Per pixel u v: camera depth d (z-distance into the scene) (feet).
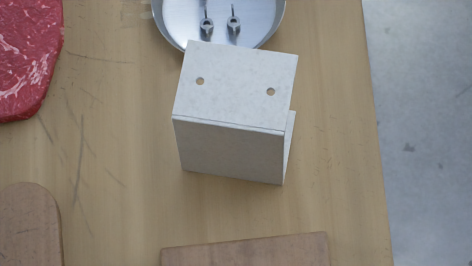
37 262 3.442
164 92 3.702
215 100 3.239
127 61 3.745
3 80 3.665
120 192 3.580
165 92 3.701
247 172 3.516
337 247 3.498
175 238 3.521
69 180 3.599
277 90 3.245
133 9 3.815
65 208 3.565
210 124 3.215
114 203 3.567
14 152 3.638
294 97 3.684
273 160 3.383
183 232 3.527
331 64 3.723
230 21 3.756
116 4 3.824
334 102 3.674
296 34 3.766
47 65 3.686
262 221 3.534
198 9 3.803
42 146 3.643
